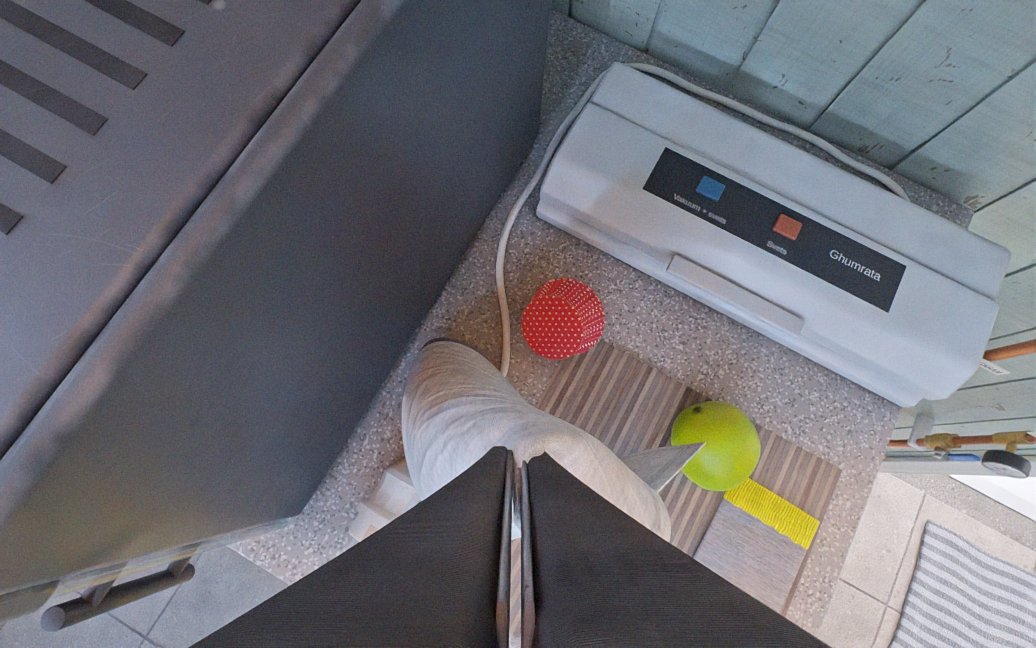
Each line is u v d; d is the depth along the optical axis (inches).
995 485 52.80
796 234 17.00
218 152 7.41
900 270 16.92
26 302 6.81
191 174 7.30
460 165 14.23
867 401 18.76
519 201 19.99
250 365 9.57
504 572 2.53
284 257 8.85
